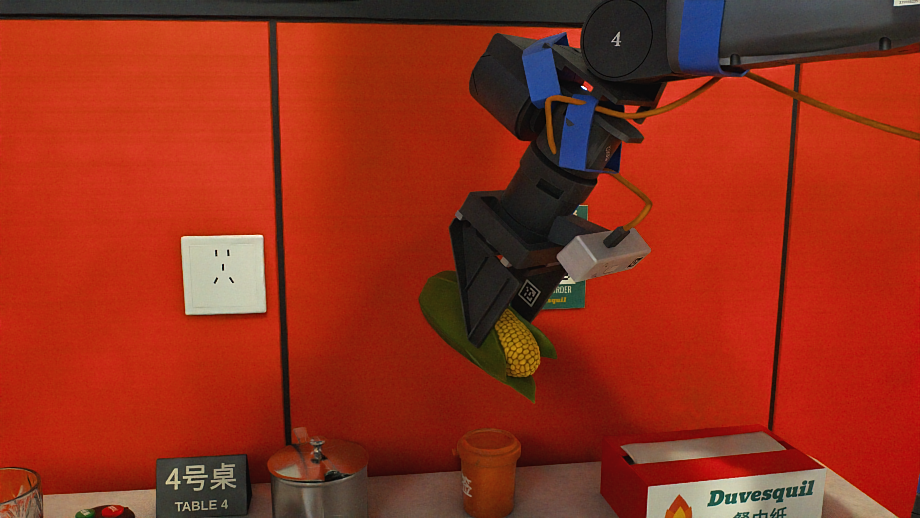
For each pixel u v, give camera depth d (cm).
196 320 80.5
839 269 91.1
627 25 50.9
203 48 76.0
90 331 79.0
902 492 98.3
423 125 80.6
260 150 78.5
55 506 75.6
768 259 89.4
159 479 73.9
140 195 77.5
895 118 88.8
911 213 91.3
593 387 88.8
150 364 80.6
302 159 79.4
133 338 79.8
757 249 89.0
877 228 91.0
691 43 47.3
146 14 74.3
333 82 78.5
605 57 52.3
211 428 82.8
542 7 80.0
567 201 56.5
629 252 55.9
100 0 73.4
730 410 92.1
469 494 74.0
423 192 81.9
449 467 87.8
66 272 77.7
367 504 72.4
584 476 83.2
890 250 91.8
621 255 54.8
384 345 84.1
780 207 88.5
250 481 77.6
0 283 76.8
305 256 81.1
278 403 83.4
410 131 80.5
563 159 54.8
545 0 79.9
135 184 77.2
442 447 87.3
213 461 74.9
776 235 89.1
